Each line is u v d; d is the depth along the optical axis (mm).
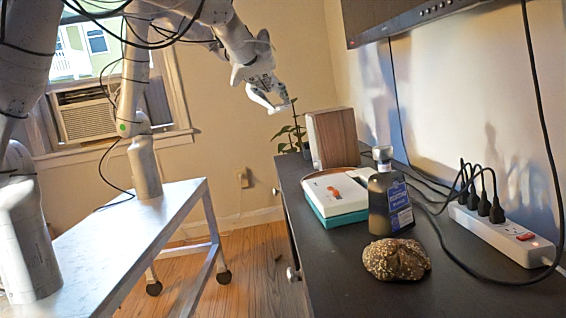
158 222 1159
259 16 2210
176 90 2224
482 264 618
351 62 1850
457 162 992
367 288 606
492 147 827
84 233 1176
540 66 647
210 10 819
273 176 2384
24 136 2195
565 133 620
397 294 578
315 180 1054
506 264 607
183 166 2317
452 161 1018
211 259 1548
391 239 677
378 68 1473
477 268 609
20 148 784
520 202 767
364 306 563
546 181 683
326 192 933
